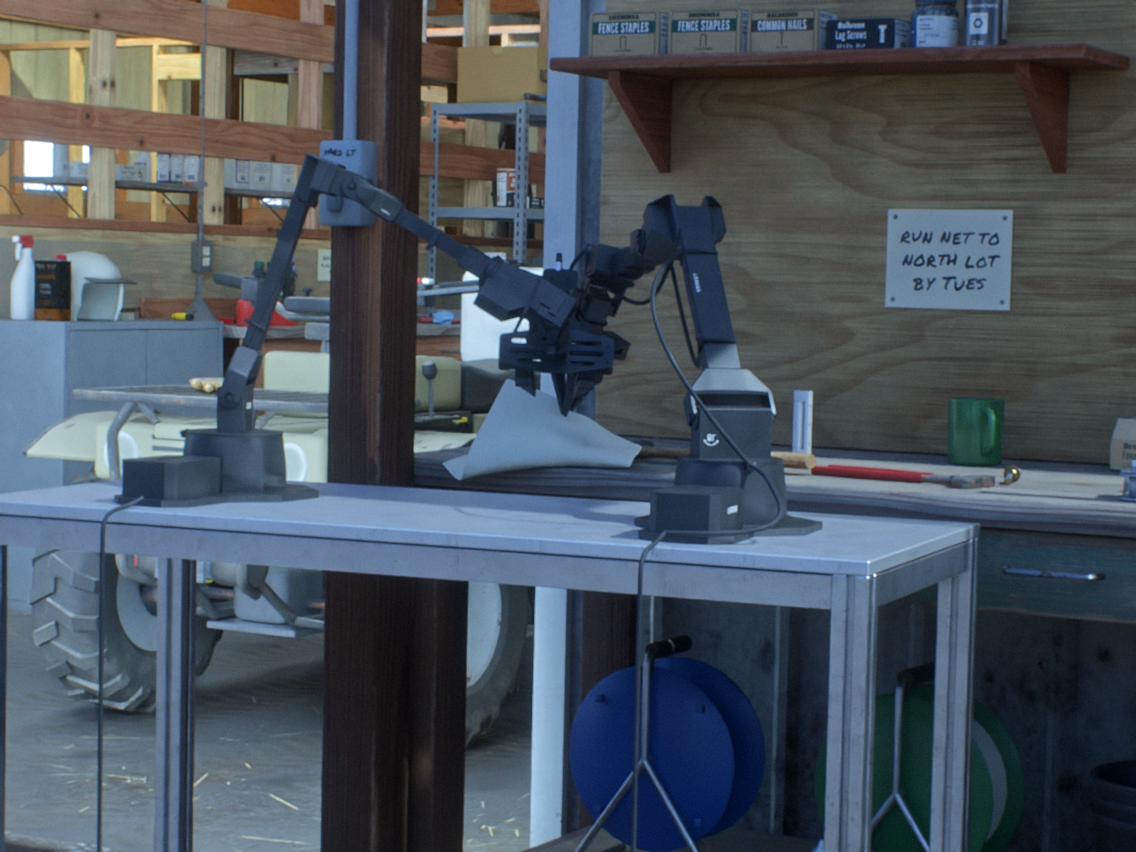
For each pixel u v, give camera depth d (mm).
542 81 10136
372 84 3373
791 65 3658
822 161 3849
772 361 3907
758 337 3917
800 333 3881
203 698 6312
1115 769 3301
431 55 10127
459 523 2855
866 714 2584
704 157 3951
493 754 5666
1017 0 3681
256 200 17536
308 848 4703
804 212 3868
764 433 2868
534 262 7157
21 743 5665
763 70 3756
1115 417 3635
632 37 3845
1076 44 3425
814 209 3860
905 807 3412
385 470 3409
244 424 3105
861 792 2583
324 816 3467
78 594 5836
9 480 7776
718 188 3941
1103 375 3641
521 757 5638
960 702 2986
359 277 3398
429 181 10395
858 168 3820
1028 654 3766
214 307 8978
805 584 2597
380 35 3363
